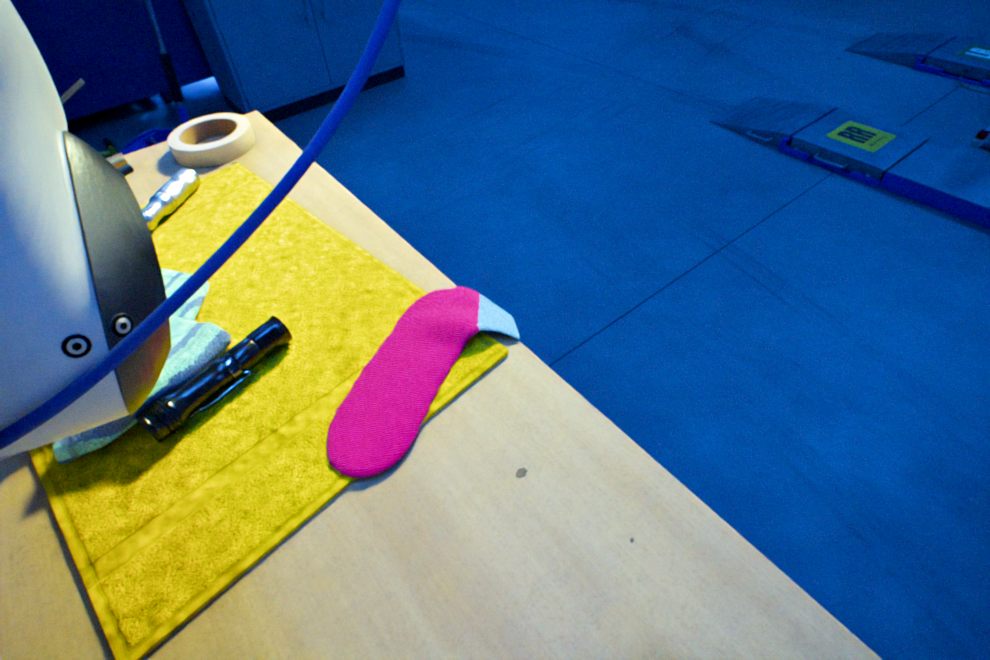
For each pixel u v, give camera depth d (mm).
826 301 1689
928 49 2793
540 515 348
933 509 1217
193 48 3002
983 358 1497
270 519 355
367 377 429
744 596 307
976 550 1151
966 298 1658
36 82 182
